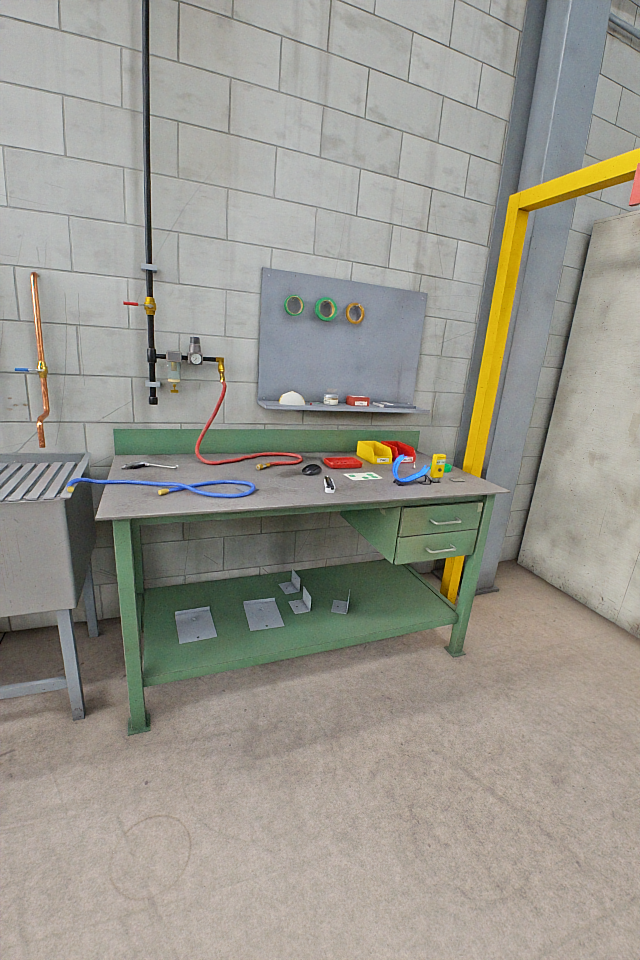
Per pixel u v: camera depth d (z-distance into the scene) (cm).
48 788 128.4
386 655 203.2
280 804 131.0
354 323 207.6
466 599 197.5
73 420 179.1
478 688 186.4
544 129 204.4
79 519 150.6
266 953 95.9
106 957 92.2
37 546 128.5
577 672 200.7
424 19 180.9
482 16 189.4
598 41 183.4
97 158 154.7
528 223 217.3
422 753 152.8
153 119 157.2
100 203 159.4
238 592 206.3
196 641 169.7
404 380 232.0
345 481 174.7
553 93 198.1
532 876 115.7
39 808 122.4
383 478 183.6
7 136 142.9
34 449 176.8
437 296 225.9
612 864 119.5
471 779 144.0
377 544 188.3
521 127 212.5
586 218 247.0
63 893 103.0
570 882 114.6
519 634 227.1
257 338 197.6
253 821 125.3
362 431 227.8
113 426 185.9
